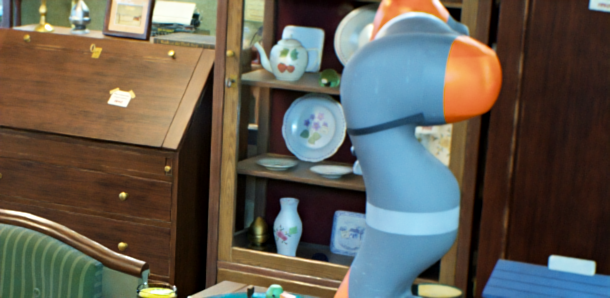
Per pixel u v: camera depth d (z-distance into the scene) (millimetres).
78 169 5807
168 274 5708
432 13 2793
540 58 4810
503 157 4923
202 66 5703
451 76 2409
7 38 6116
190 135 5635
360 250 2551
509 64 4856
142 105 5718
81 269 4069
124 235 5766
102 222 5802
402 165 2461
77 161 5802
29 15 8994
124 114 5728
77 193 5830
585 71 4753
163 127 5635
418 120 2434
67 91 5879
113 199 5758
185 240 5724
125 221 5757
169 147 5583
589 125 4779
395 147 2457
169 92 5701
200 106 5663
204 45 5780
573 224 4863
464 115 2439
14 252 4148
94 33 6165
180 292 5753
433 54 2415
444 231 2489
